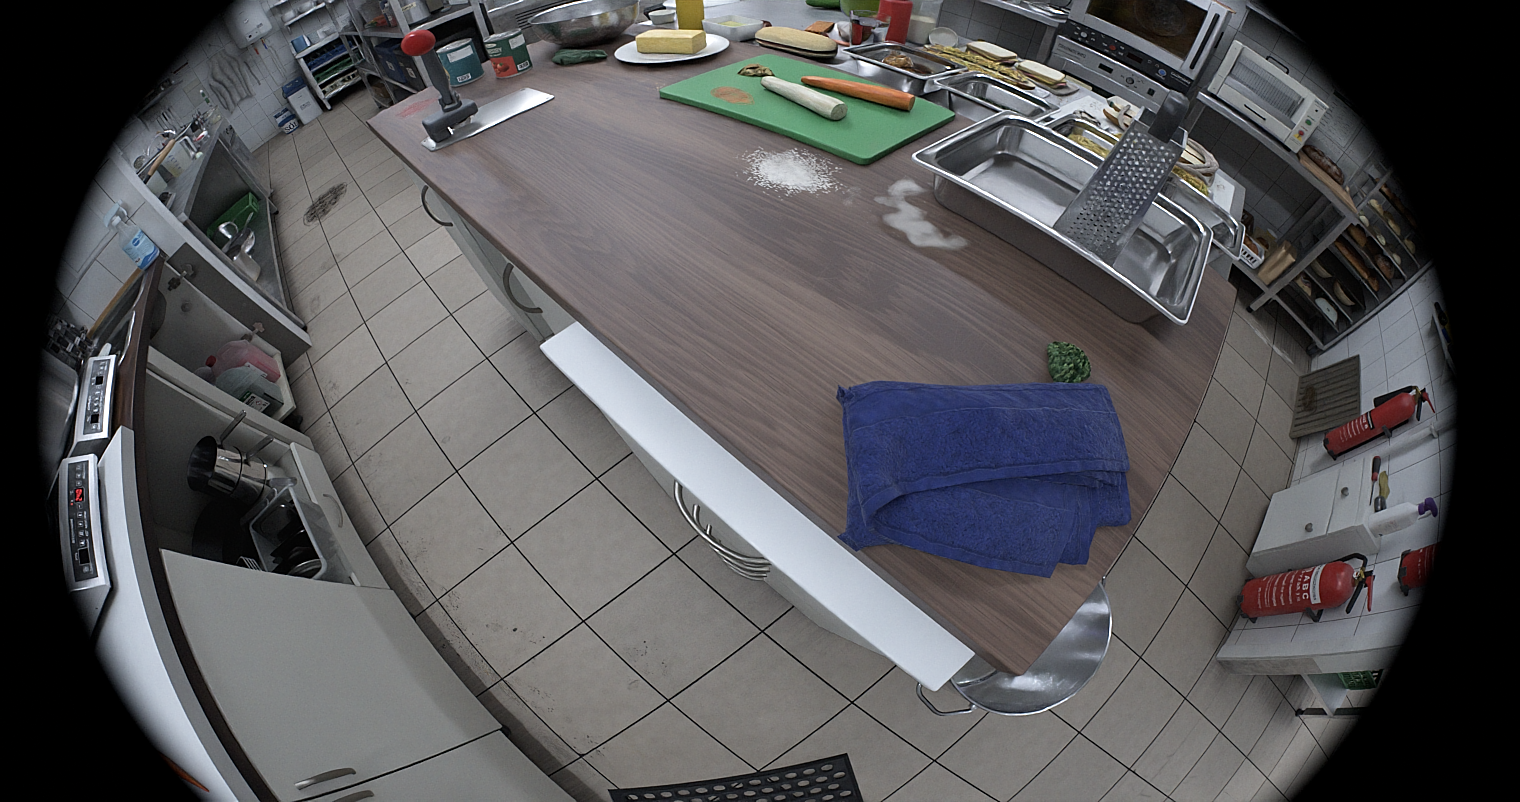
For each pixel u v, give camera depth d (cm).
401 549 120.4
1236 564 110.0
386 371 147.8
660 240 46.4
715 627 112.8
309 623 65.4
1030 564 31.1
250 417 94.7
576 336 47.2
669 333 41.3
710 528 81.6
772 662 108.5
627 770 94.7
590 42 74.9
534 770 82.2
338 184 212.7
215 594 46.5
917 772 92.8
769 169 51.6
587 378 45.0
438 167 56.4
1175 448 35.7
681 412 43.3
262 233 171.9
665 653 109.7
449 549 120.9
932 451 33.0
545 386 143.3
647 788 91.9
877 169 51.9
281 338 139.9
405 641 90.6
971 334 41.0
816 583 36.6
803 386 38.9
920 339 40.8
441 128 57.2
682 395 38.7
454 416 139.3
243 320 120.2
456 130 61.0
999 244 46.3
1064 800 82.6
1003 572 31.9
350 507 125.6
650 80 65.2
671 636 111.7
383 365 149.0
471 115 59.0
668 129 56.7
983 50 79.3
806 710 102.6
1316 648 57.9
